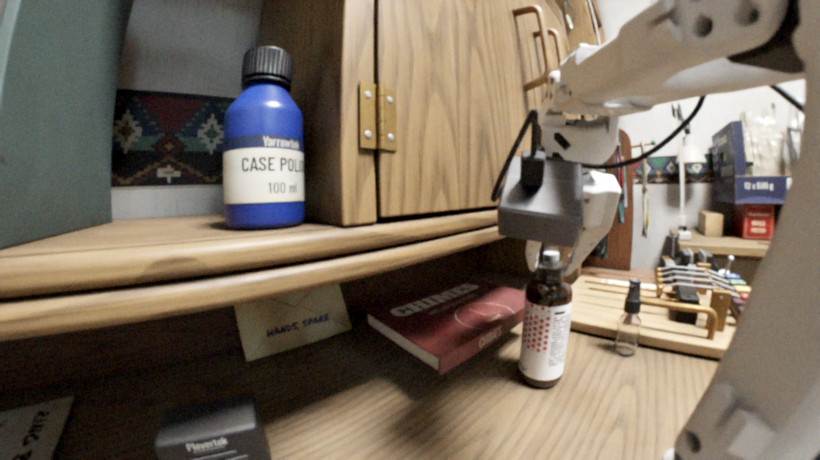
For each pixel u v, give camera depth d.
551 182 0.128
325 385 0.251
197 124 0.304
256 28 0.348
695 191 0.829
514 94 0.274
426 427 0.194
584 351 0.275
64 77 0.088
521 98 0.287
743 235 0.539
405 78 0.164
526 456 0.151
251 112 0.120
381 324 0.285
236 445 0.121
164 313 0.078
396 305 0.324
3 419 0.087
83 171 0.123
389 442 0.178
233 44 0.327
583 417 0.176
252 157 0.121
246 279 0.102
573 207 0.114
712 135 0.726
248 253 0.102
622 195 0.483
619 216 0.522
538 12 0.264
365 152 0.145
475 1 0.227
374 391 0.244
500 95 0.251
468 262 0.666
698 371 0.182
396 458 0.161
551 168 0.135
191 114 0.298
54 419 0.112
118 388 0.178
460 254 0.642
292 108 0.136
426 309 0.309
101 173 0.156
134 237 0.096
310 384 0.250
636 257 1.031
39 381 0.137
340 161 0.137
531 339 0.232
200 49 0.296
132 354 0.215
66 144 0.099
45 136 0.078
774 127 0.513
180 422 0.116
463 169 0.205
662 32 0.050
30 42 0.057
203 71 0.303
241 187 0.121
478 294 0.347
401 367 0.288
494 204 0.238
